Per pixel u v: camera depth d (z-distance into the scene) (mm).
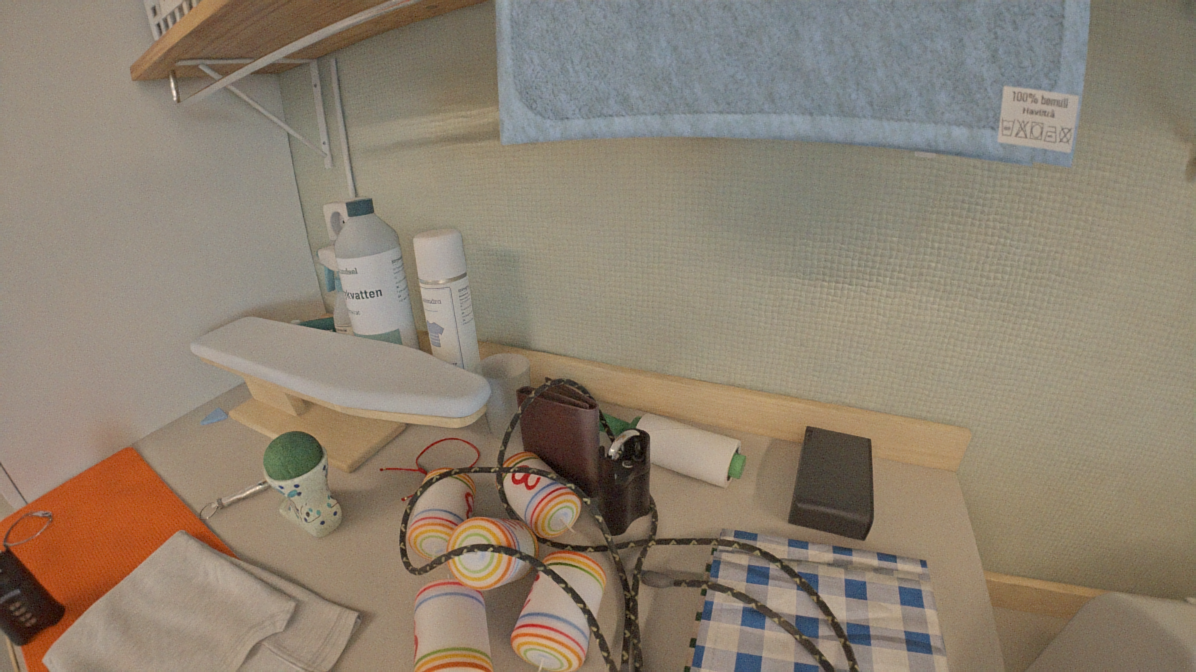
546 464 444
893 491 407
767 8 180
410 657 288
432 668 238
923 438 421
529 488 385
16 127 330
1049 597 409
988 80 151
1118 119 246
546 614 271
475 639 263
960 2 143
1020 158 155
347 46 549
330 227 651
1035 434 378
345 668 276
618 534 391
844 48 173
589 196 500
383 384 411
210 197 579
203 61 437
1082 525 380
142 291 513
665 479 455
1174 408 294
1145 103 229
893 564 297
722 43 195
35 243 378
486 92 497
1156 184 247
